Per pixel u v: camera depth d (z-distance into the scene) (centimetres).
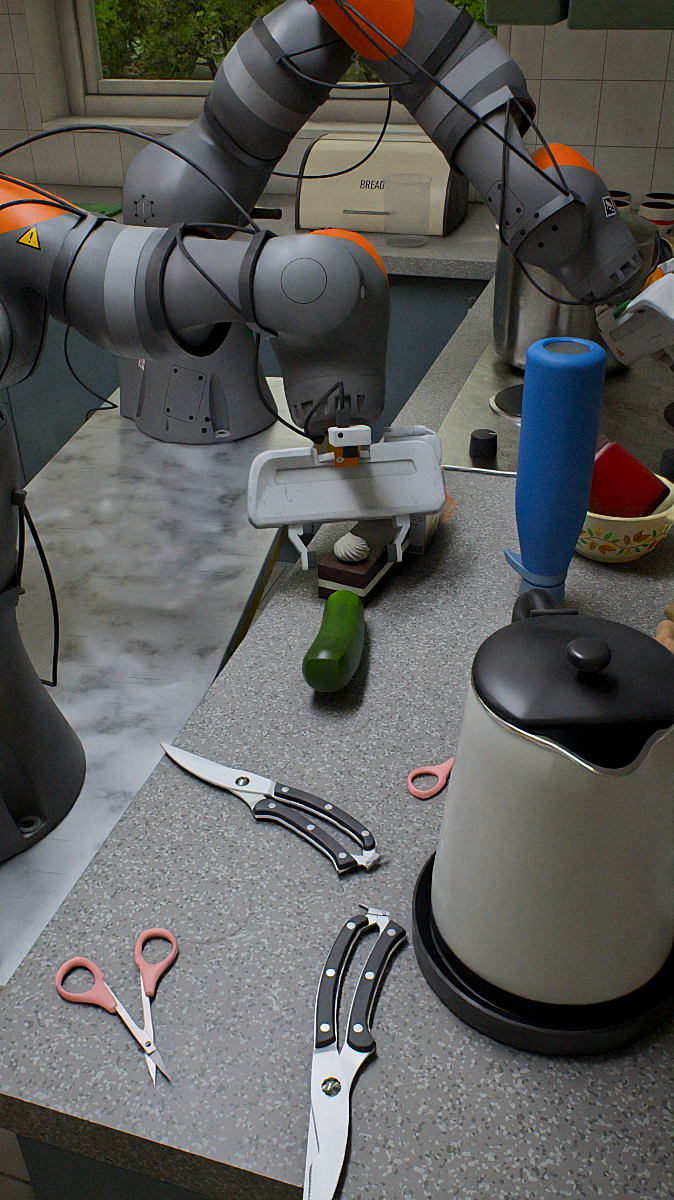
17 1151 148.1
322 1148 55.2
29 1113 59.3
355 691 91.2
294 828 75.9
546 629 59.4
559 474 91.9
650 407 146.0
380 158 244.1
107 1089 59.2
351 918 68.1
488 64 123.8
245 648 97.2
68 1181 62.4
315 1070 59.1
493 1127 56.9
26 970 66.3
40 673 111.3
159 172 145.2
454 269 223.6
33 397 279.6
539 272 149.1
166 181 144.9
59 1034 62.3
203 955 67.1
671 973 63.1
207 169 147.1
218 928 69.0
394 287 233.7
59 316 106.8
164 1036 62.1
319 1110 57.1
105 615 121.1
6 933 81.4
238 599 123.7
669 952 62.3
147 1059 60.4
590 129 256.8
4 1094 59.1
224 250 97.8
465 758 58.1
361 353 99.3
